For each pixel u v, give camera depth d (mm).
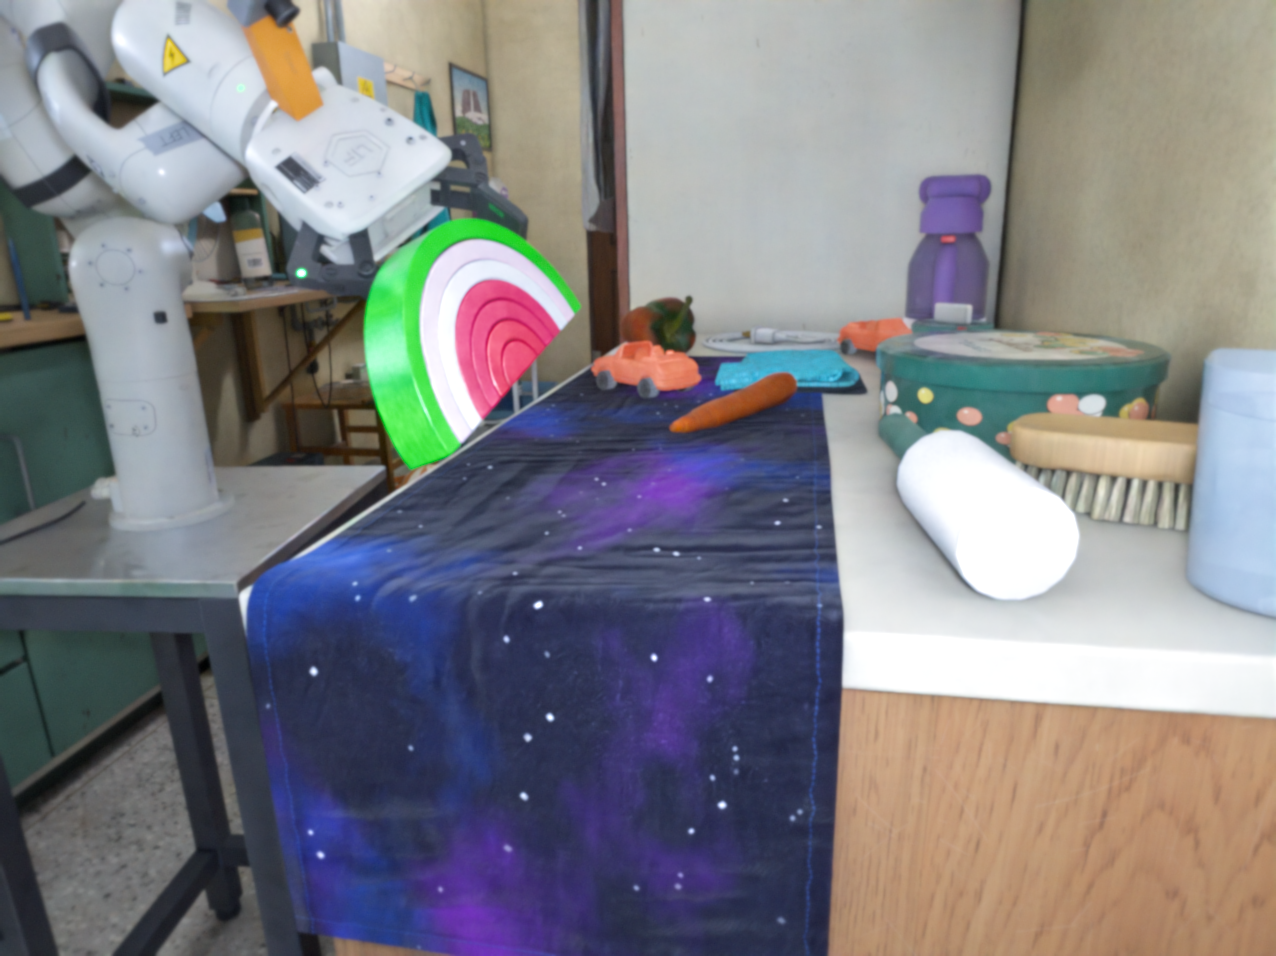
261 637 373
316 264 524
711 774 347
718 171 1209
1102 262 778
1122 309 725
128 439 864
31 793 1587
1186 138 607
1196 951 346
